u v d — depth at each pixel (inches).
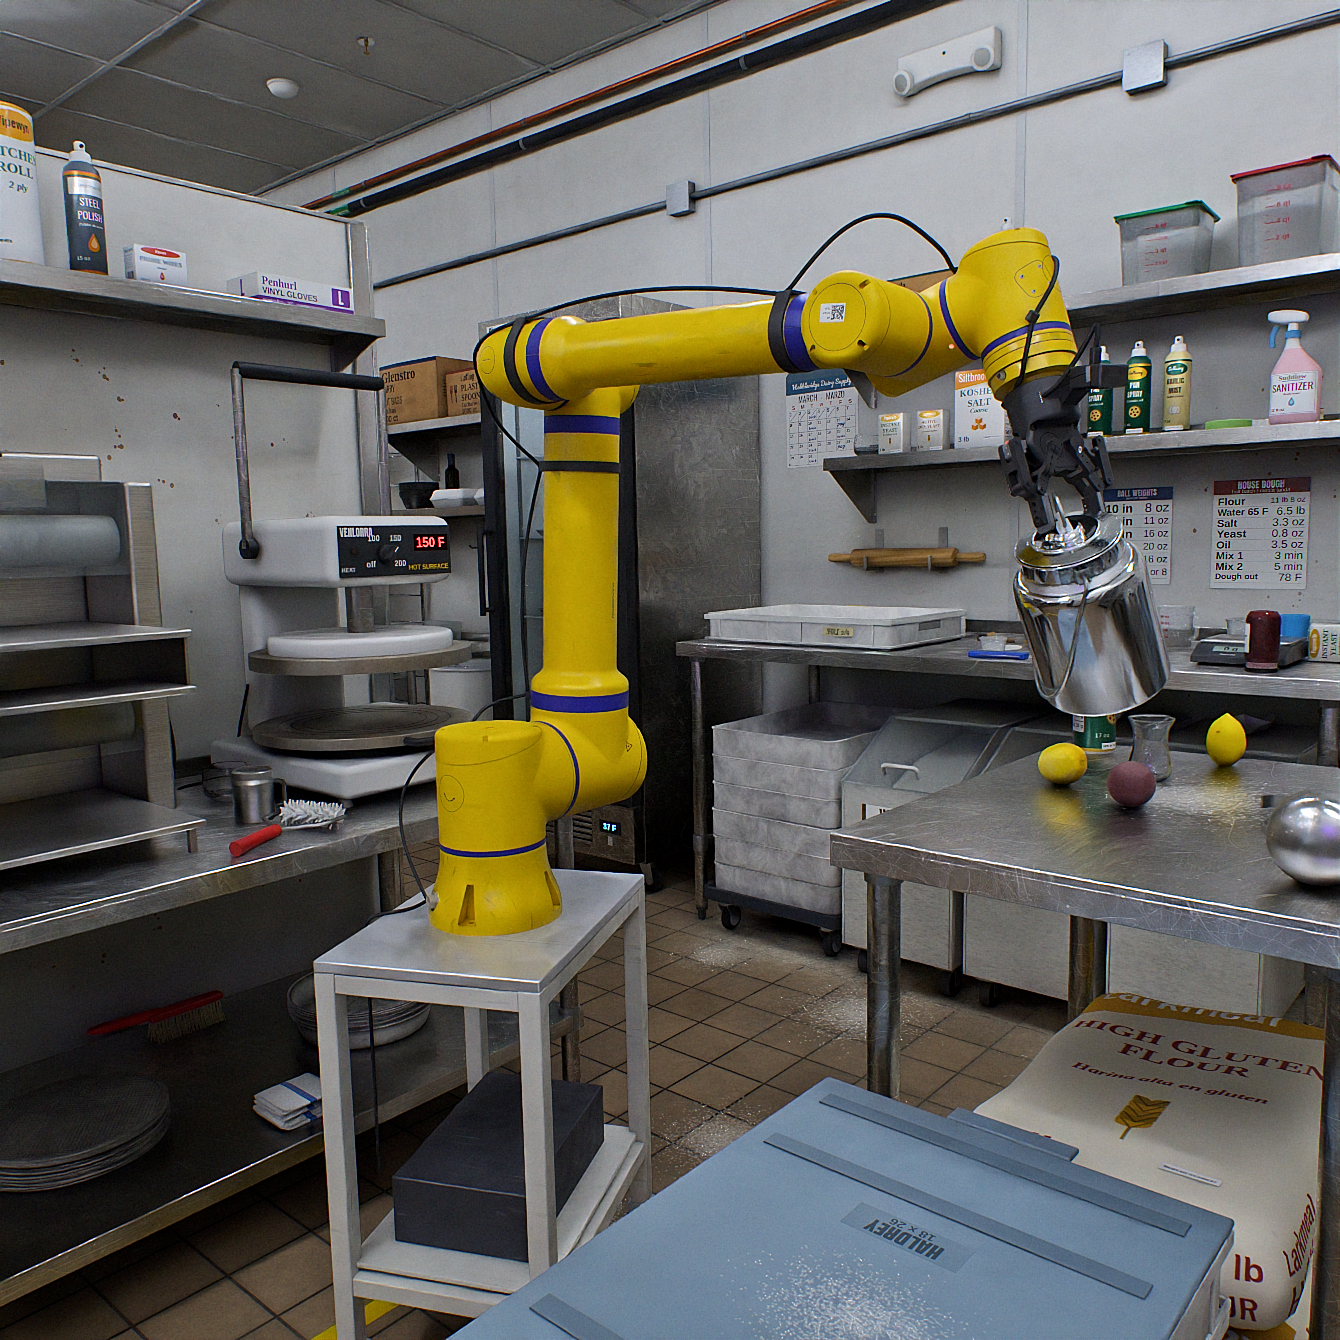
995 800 59.34
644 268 173.32
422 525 90.06
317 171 225.98
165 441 94.91
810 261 49.74
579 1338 35.97
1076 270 130.53
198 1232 78.86
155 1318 70.13
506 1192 61.15
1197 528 124.90
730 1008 114.48
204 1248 77.04
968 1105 94.07
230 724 101.00
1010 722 120.79
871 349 46.81
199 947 100.14
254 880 70.67
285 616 97.58
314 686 100.19
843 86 147.66
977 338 49.86
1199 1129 53.43
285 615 97.58
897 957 53.90
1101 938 104.51
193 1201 70.13
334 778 83.36
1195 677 97.97
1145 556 128.76
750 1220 42.12
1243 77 117.21
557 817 67.46
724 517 156.74
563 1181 66.20
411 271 210.68
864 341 46.45
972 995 116.41
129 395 92.42
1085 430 131.82
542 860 64.94
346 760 85.59
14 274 78.31
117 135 204.91
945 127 138.05
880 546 151.28
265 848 73.51
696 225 165.88
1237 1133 52.96
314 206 228.93
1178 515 126.06
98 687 71.61
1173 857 48.38
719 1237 41.13
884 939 53.56
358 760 85.49
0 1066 88.26
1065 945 104.73
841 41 147.15
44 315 87.15
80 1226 66.78
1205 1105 55.84
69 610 80.91
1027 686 139.89
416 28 164.98
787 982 120.84
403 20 162.37
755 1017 112.21
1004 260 48.31
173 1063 87.71
